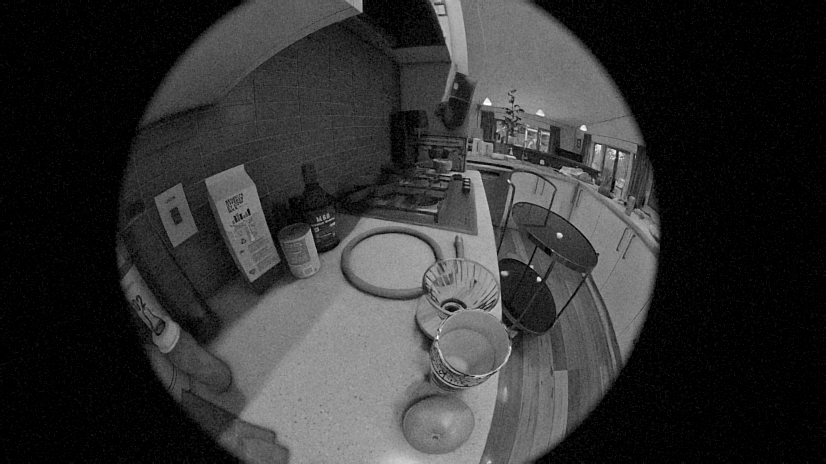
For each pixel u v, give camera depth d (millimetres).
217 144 278
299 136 510
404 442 128
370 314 315
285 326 282
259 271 336
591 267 527
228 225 259
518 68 2709
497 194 2109
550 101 3661
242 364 199
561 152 5353
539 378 678
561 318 1006
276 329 274
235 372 182
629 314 443
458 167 1229
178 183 211
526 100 4410
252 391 163
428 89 1074
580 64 1228
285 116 436
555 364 710
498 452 357
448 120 1058
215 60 91
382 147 1074
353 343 264
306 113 505
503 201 2114
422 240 514
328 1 71
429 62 955
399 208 611
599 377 416
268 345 243
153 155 134
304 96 471
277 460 74
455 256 447
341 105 649
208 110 223
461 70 910
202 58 70
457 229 540
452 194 801
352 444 124
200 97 161
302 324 290
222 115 262
